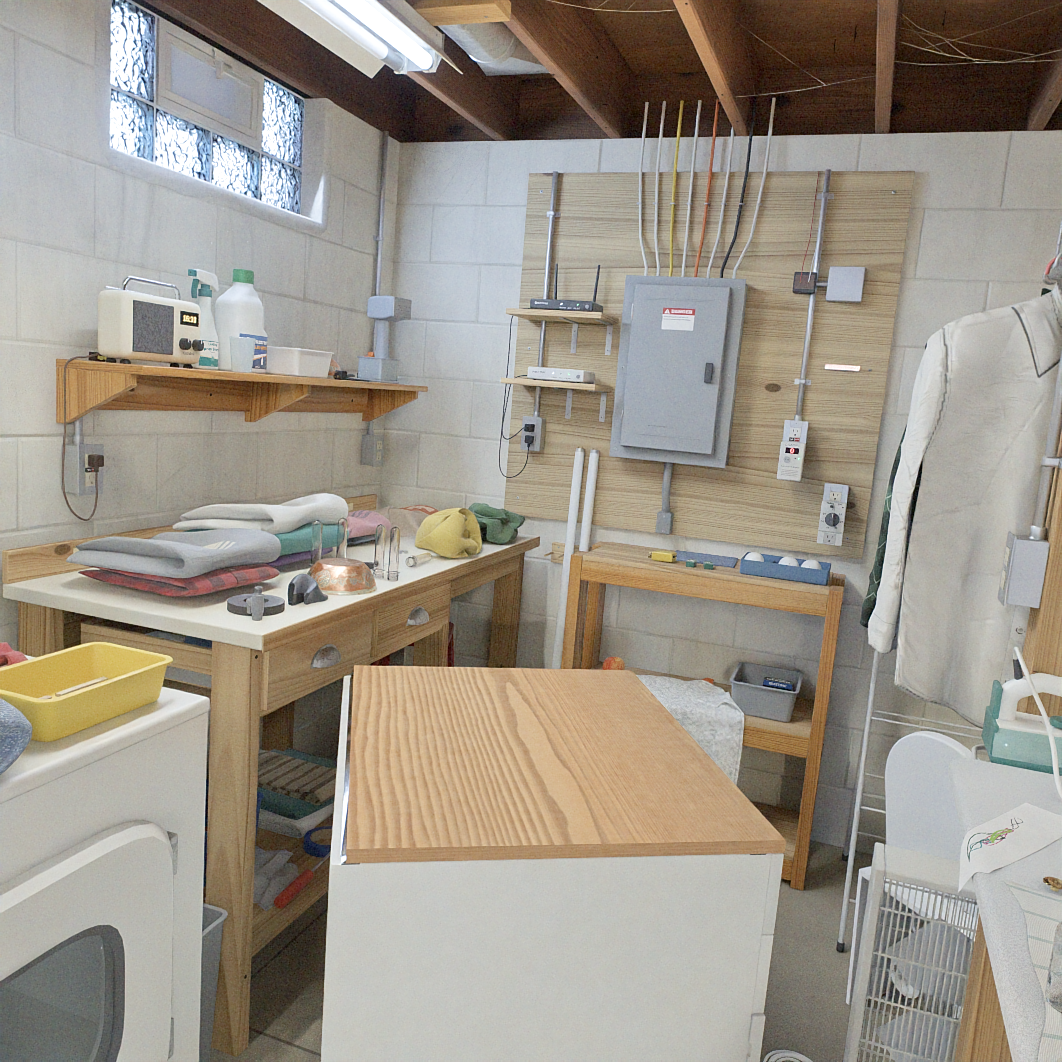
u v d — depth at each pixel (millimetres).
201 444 2417
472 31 2259
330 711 3220
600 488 3047
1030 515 1531
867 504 2758
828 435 2774
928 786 1984
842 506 2704
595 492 3055
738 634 2961
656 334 2790
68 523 2045
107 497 2138
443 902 1193
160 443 2276
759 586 2584
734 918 1279
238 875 1771
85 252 1993
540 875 1213
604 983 1258
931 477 1590
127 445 2175
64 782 1066
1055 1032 733
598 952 1248
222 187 2371
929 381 1587
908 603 1617
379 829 1213
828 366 2740
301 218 2696
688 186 2834
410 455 3304
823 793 2924
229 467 2535
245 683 1711
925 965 1700
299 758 2619
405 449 3308
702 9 1996
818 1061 1951
